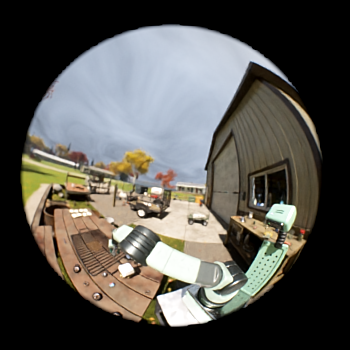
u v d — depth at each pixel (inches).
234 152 110.26
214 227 95.60
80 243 9.87
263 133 35.26
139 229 6.64
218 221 118.47
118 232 7.38
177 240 65.62
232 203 104.43
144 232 6.37
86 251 8.71
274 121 18.84
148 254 4.77
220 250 44.16
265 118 26.67
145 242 5.48
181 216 145.98
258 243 24.98
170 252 5.56
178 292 5.46
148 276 10.34
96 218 31.45
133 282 6.90
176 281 18.99
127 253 3.96
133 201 144.96
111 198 172.15
